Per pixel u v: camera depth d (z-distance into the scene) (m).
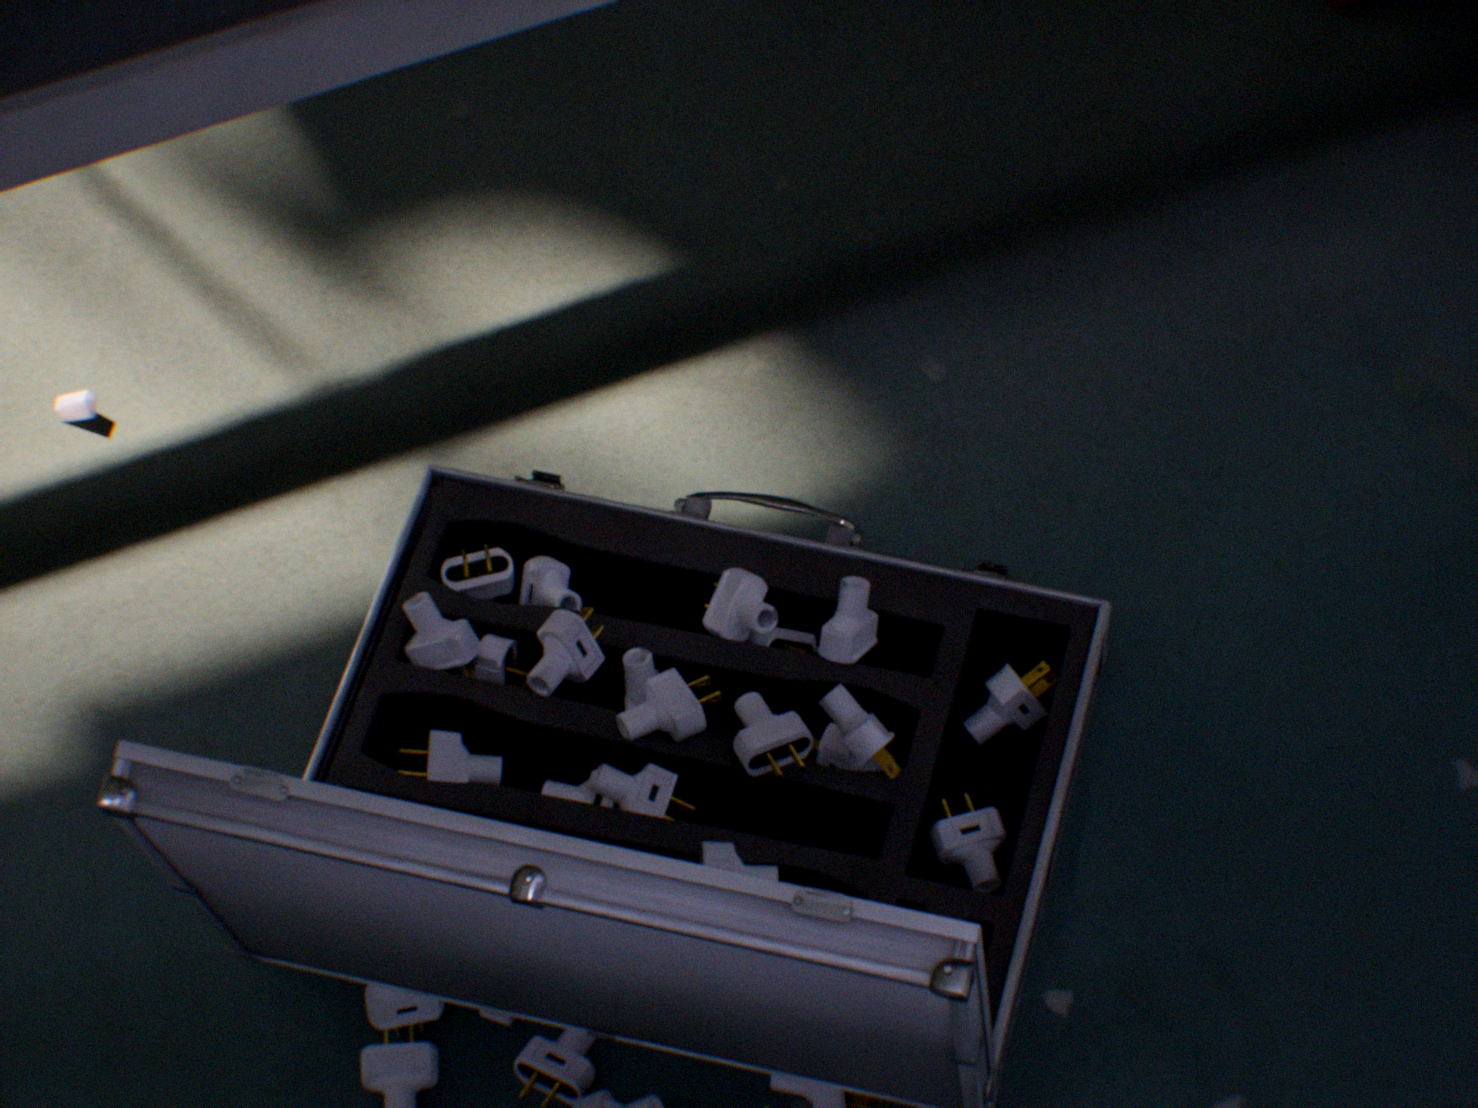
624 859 1.683
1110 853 2.083
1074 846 2.085
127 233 2.347
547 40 2.445
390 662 2.088
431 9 1.580
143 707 2.138
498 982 1.891
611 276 2.327
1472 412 2.266
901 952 1.662
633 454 2.245
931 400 2.270
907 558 2.201
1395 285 2.324
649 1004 1.852
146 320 2.306
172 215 2.356
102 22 1.491
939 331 2.302
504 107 2.410
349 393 2.272
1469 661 2.159
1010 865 2.012
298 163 2.381
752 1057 1.920
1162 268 2.332
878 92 2.418
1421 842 2.087
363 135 2.396
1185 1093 1.995
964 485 2.232
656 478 2.235
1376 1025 2.019
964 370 2.284
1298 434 2.256
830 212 2.358
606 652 2.102
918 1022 1.742
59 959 2.041
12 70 1.490
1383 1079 2.000
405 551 2.145
